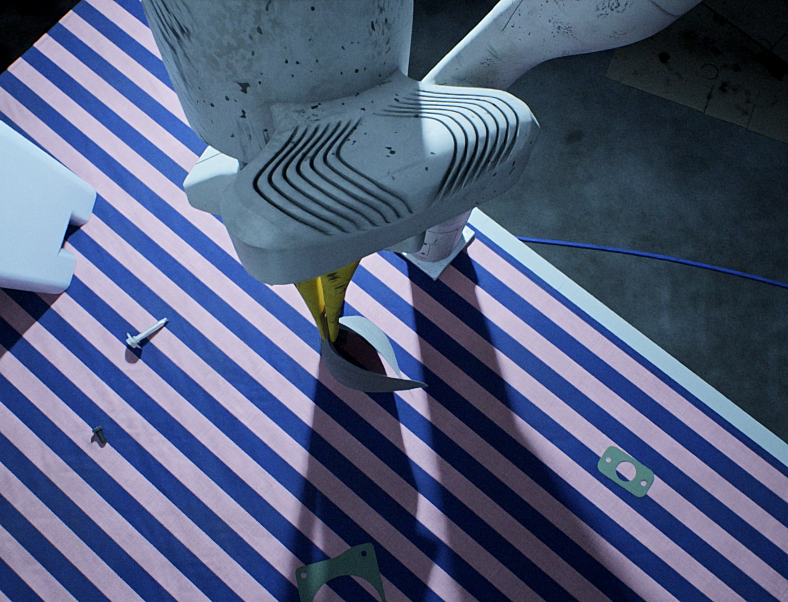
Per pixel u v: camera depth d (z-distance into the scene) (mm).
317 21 94
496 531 639
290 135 102
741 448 657
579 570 631
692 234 1552
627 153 1600
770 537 637
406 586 628
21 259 597
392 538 638
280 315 690
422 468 653
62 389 672
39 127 740
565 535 638
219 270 701
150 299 694
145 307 692
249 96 105
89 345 683
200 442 660
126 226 713
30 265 614
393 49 112
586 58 1661
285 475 652
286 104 106
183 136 737
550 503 645
